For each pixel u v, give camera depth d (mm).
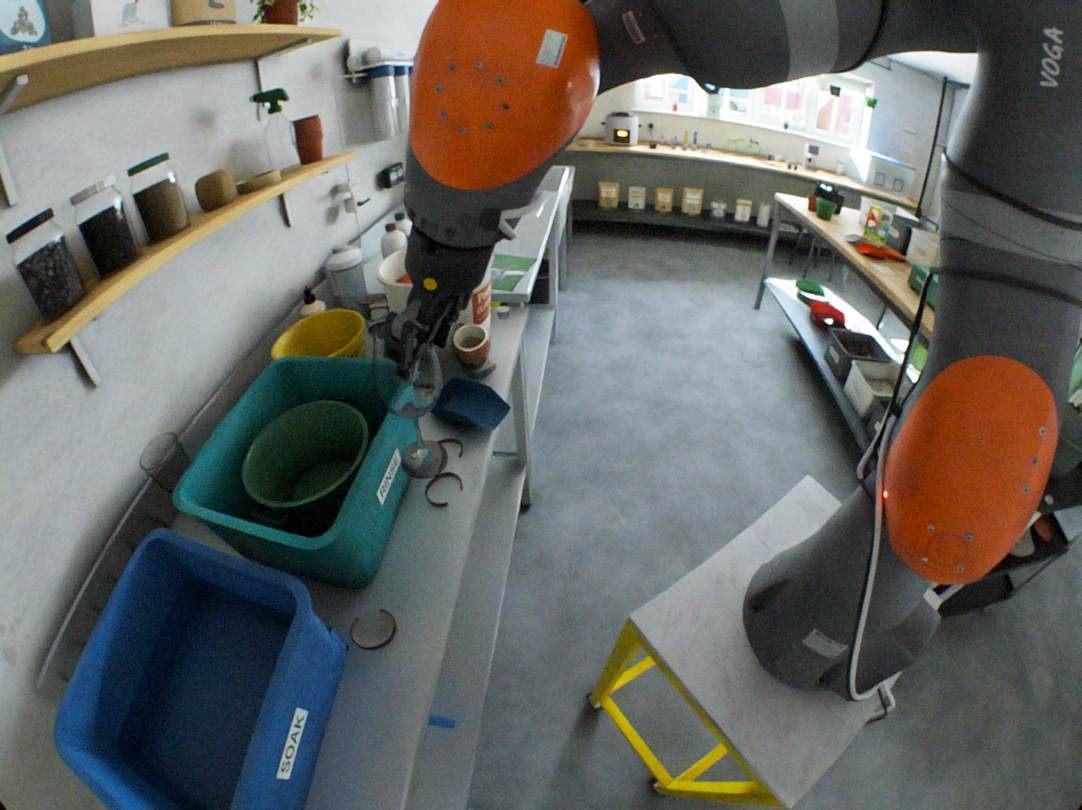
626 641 584
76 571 380
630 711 1053
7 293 265
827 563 390
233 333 822
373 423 770
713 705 425
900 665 318
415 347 394
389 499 614
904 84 2608
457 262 329
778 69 176
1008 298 160
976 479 184
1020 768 450
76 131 311
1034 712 578
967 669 860
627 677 979
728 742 390
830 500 656
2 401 271
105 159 390
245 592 434
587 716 1050
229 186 596
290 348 891
